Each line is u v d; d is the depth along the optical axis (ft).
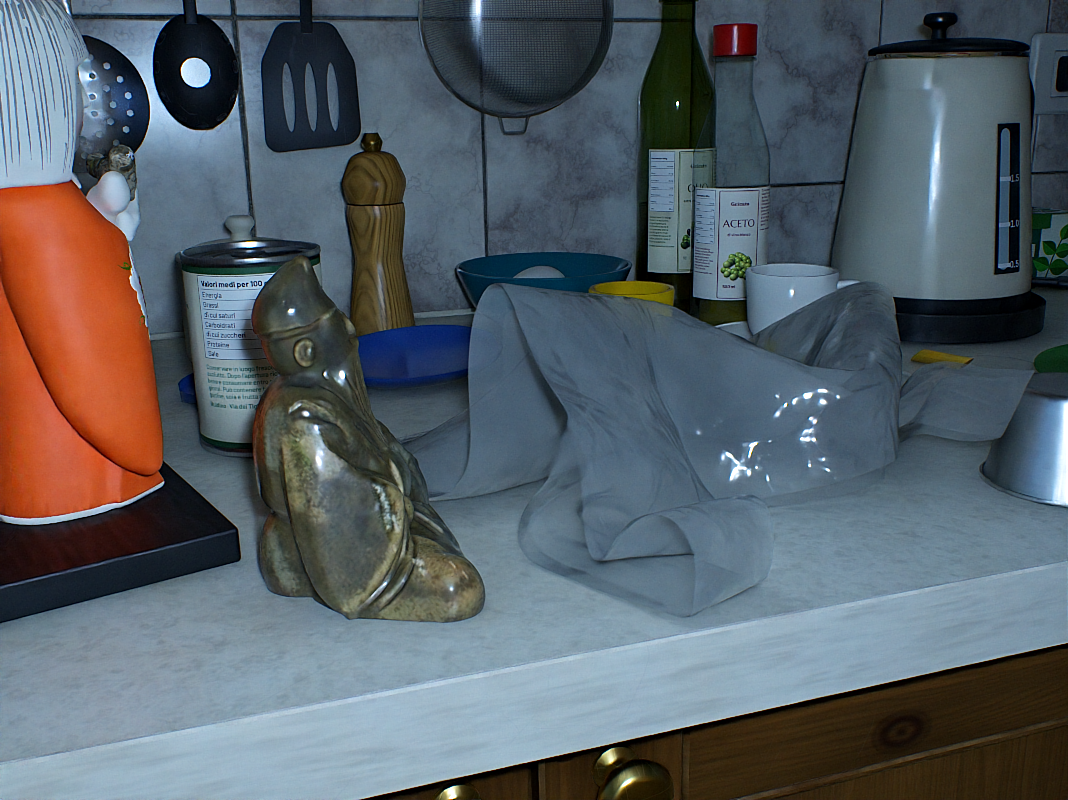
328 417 1.262
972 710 1.552
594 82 3.054
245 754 1.084
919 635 1.346
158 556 1.375
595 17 2.731
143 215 2.753
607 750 1.349
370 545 1.268
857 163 2.730
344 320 1.307
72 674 1.166
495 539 1.504
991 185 2.566
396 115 2.896
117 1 2.608
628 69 3.077
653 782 1.280
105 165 1.488
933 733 1.538
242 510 1.629
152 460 1.497
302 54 2.733
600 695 1.209
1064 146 3.658
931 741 1.541
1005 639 1.398
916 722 1.522
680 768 1.401
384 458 1.345
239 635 1.245
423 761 1.155
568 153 3.083
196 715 1.083
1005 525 1.520
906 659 1.349
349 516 1.258
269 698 1.111
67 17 1.388
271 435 1.266
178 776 1.066
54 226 1.360
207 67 2.713
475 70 2.705
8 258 1.362
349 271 2.963
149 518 1.471
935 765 1.585
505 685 1.164
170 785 1.066
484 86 2.737
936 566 1.393
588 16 2.722
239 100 2.769
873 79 2.661
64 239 1.366
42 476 1.449
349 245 2.944
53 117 1.351
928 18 2.631
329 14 2.774
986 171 2.558
